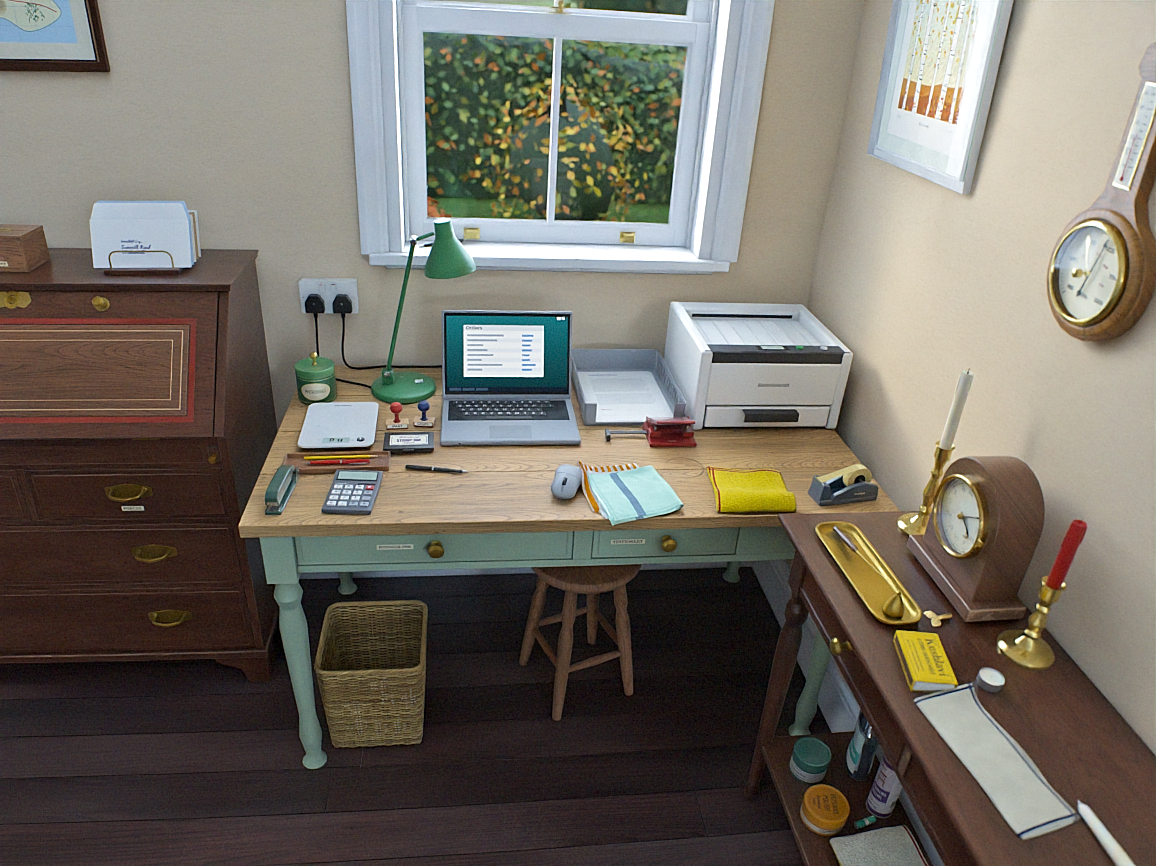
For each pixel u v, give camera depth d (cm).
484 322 204.2
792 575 164.7
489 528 164.1
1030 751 112.1
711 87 210.7
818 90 206.8
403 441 186.6
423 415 195.4
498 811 189.2
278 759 197.9
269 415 222.8
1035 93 137.4
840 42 201.7
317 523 159.0
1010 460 134.6
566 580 195.4
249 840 178.2
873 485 176.1
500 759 202.5
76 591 198.5
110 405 178.1
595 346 234.4
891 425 188.8
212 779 191.4
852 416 208.5
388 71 192.9
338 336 223.7
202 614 206.0
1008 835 99.9
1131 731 116.0
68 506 186.5
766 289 232.1
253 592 204.8
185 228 185.7
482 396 207.8
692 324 208.0
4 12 175.3
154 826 179.3
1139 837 100.2
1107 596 122.8
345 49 189.4
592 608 230.2
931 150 168.8
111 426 177.9
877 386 195.3
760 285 231.3
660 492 173.6
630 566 201.6
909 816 176.7
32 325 177.6
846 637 134.8
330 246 211.5
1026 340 141.5
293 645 176.8
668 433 198.5
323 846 178.3
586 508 169.4
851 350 208.7
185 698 212.7
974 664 127.2
